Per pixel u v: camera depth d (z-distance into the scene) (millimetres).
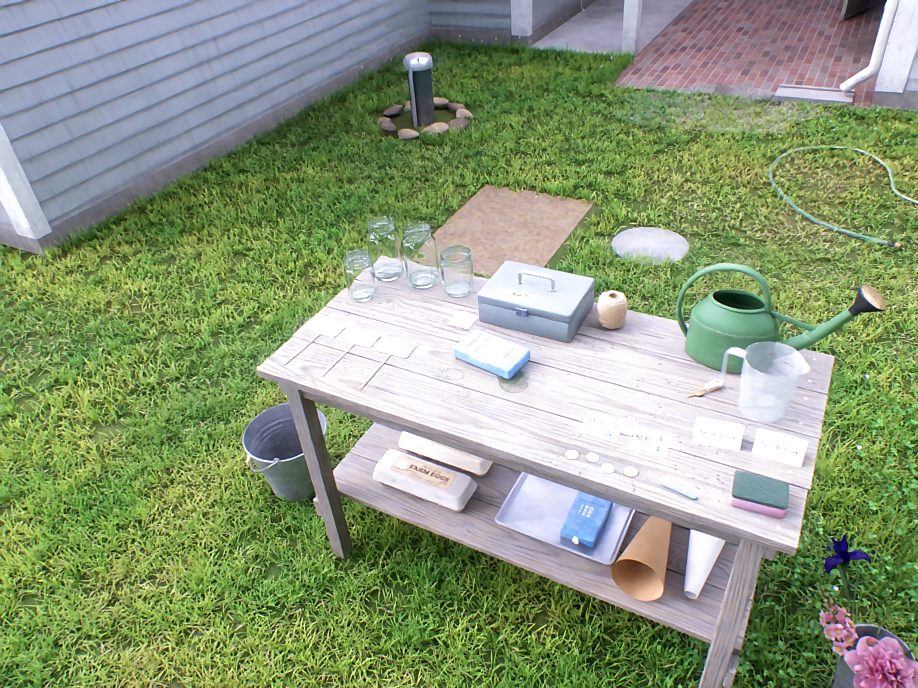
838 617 1476
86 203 4031
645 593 1701
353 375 1672
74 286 3546
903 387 2581
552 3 6706
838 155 4171
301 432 1849
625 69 5748
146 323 3244
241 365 2975
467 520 1918
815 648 1840
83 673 1914
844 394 2564
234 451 2551
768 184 3958
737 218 3667
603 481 1362
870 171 3995
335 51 5612
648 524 1784
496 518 1884
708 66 5672
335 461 2496
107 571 2170
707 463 1380
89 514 2359
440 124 4891
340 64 5704
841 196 3745
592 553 1805
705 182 4032
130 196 4265
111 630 2028
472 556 2140
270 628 1995
